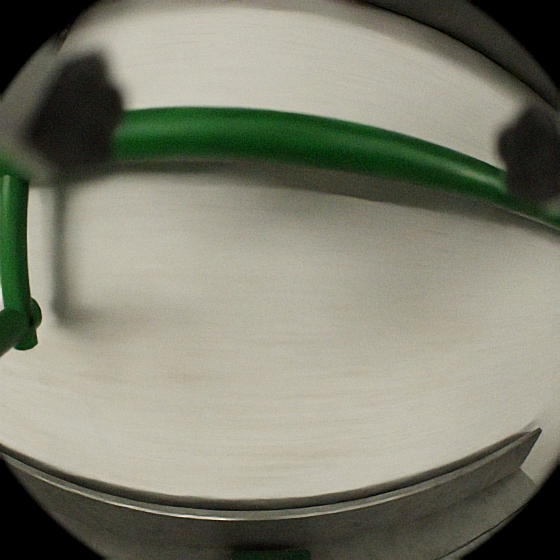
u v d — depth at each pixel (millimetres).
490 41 174
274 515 256
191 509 248
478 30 165
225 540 256
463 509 302
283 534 264
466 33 181
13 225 136
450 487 298
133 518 231
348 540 287
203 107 143
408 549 251
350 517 272
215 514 248
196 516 240
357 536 294
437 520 295
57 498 214
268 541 266
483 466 304
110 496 231
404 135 162
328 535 279
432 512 312
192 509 249
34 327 164
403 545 261
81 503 219
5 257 136
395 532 290
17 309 146
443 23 180
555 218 193
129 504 230
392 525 299
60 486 211
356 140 153
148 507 234
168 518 235
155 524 237
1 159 114
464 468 304
